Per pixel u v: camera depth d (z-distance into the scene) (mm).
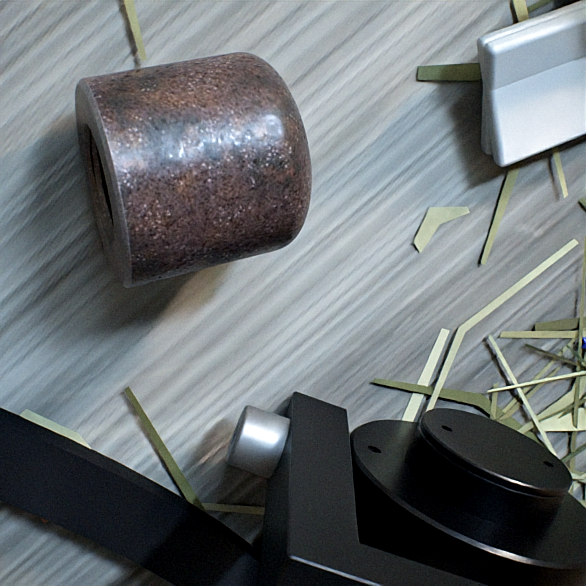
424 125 232
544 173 246
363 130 227
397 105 228
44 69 201
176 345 231
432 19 223
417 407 257
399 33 222
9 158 205
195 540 243
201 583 248
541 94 226
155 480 242
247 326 235
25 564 238
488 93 222
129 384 231
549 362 267
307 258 234
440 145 235
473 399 262
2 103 201
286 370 242
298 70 218
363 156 230
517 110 225
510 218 248
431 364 254
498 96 222
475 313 254
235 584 251
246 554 249
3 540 234
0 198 207
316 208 230
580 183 251
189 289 227
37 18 197
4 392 222
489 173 241
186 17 206
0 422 216
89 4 199
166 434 238
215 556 246
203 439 242
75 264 217
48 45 200
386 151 231
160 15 205
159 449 237
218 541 245
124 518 234
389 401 255
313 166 227
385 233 238
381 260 240
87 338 224
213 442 243
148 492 234
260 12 211
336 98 223
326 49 218
